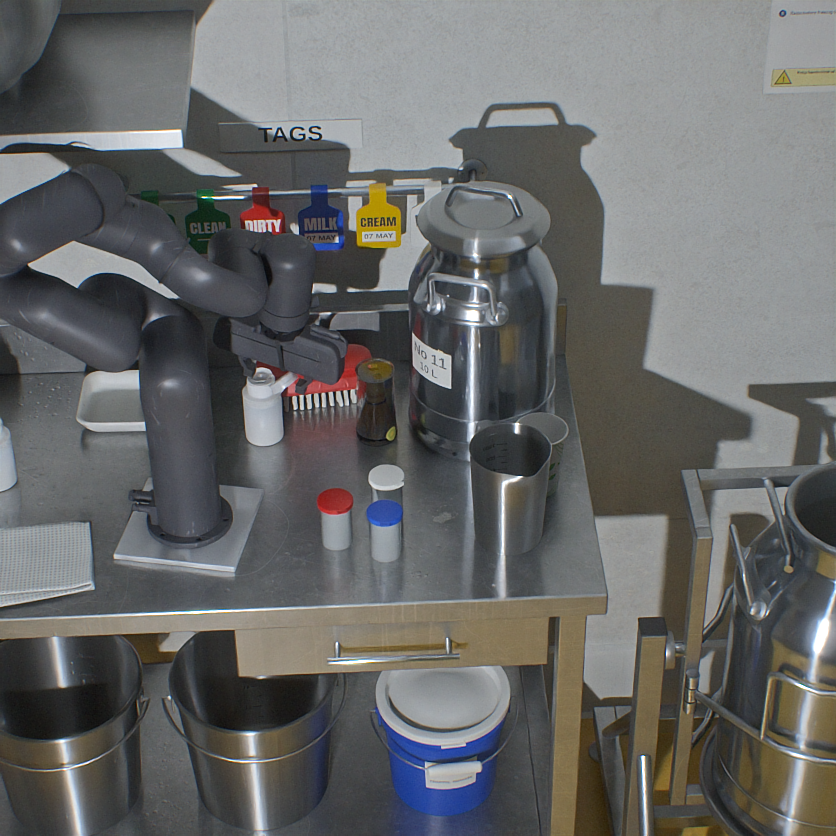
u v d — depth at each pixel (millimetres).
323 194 3007
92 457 3006
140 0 2862
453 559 2811
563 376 3158
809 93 3008
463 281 2759
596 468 3446
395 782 3313
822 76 2986
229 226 3044
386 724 3215
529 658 2861
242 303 2722
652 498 3495
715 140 3051
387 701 3217
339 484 2948
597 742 3655
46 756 3113
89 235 2639
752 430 3410
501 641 2837
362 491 2934
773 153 3070
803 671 2896
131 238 2660
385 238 3076
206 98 2965
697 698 3070
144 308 2721
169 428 2703
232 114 2984
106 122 2607
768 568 2937
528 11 2901
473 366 2864
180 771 3377
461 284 2765
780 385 3352
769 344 3298
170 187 3057
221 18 2885
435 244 2787
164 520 2823
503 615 2763
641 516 3520
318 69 2944
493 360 2857
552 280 2879
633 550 3570
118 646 3277
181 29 2822
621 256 3175
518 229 2783
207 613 2734
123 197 2590
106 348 2617
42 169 3027
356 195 3015
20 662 3299
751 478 3014
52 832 3253
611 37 2934
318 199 3013
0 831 3276
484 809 3302
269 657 2835
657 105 3008
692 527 2937
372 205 3027
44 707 3375
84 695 3379
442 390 2913
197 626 2748
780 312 3258
